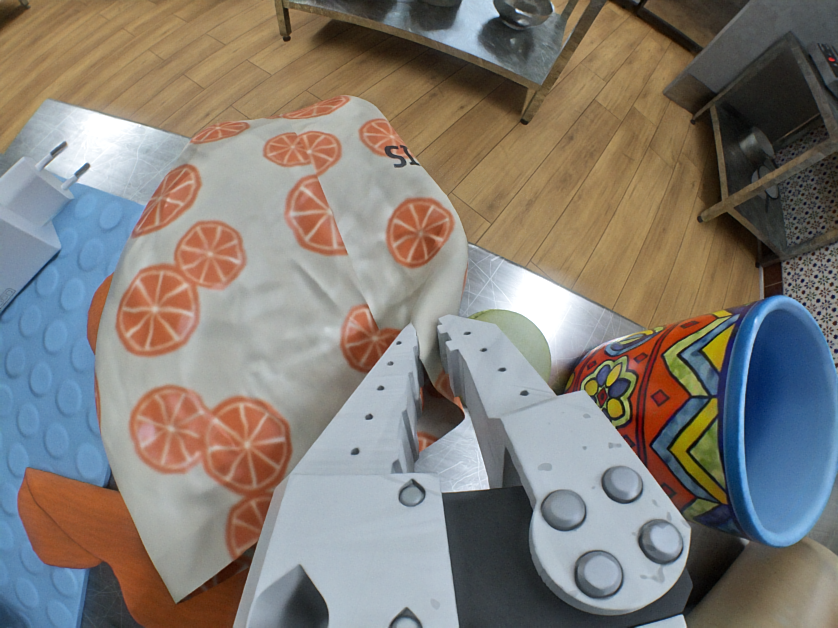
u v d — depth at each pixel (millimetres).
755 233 1232
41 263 124
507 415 57
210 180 128
